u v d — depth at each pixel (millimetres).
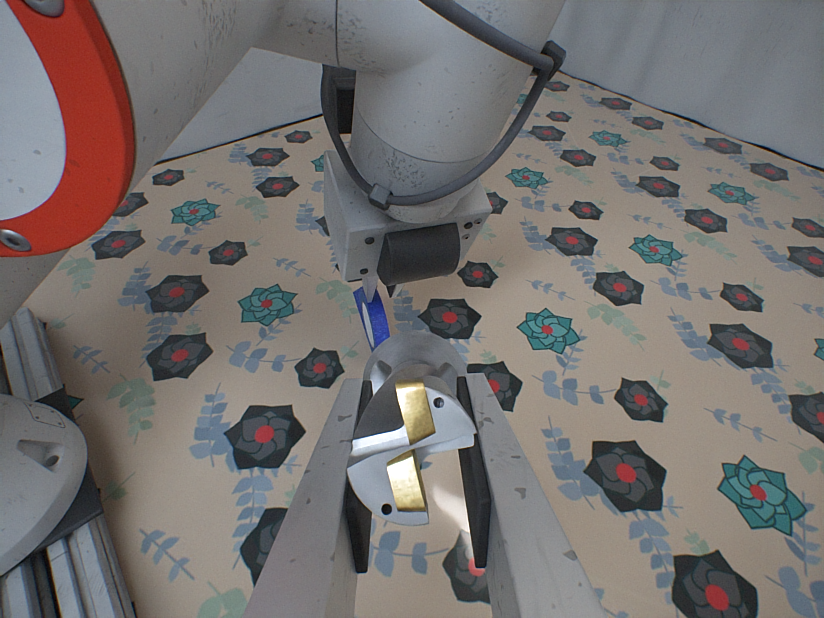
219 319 507
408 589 330
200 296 531
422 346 155
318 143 802
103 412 423
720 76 845
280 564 55
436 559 344
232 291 539
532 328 510
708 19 811
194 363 464
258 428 416
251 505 368
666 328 516
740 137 853
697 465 402
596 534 360
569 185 726
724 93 847
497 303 536
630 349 493
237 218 640
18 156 69
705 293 558
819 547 357
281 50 167
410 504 59
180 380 450
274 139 808
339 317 514
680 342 502
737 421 434
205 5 86
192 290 538
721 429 428
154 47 70
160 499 370
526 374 466
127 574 332
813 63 732
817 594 335
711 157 805
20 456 301
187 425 416
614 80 991
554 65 182
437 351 155
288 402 436
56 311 509
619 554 350
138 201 663
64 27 55
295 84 816
